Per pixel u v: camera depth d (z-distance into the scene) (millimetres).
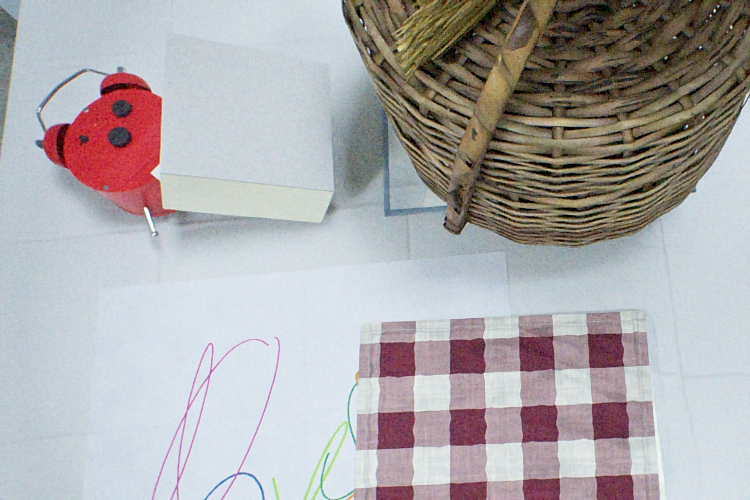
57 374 446
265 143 414
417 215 483
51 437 435
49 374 446
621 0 313
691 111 299
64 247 470
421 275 470
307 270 470
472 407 443
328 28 523
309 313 461
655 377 453
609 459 436
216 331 457
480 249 477
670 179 358
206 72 409
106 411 441
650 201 381
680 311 467
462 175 297
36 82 502
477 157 279
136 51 514
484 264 473
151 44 516
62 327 455
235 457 435
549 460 435
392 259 473
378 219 481
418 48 280
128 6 524
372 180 489
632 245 480
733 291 472
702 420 447
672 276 474
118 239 473
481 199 369
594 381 450
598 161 305
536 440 438
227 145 402
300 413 443
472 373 449
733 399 452
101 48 513
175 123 391
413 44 279
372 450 434
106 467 431
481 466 433
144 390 445
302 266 471
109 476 430
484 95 254
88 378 447
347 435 440
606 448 438
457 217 366
